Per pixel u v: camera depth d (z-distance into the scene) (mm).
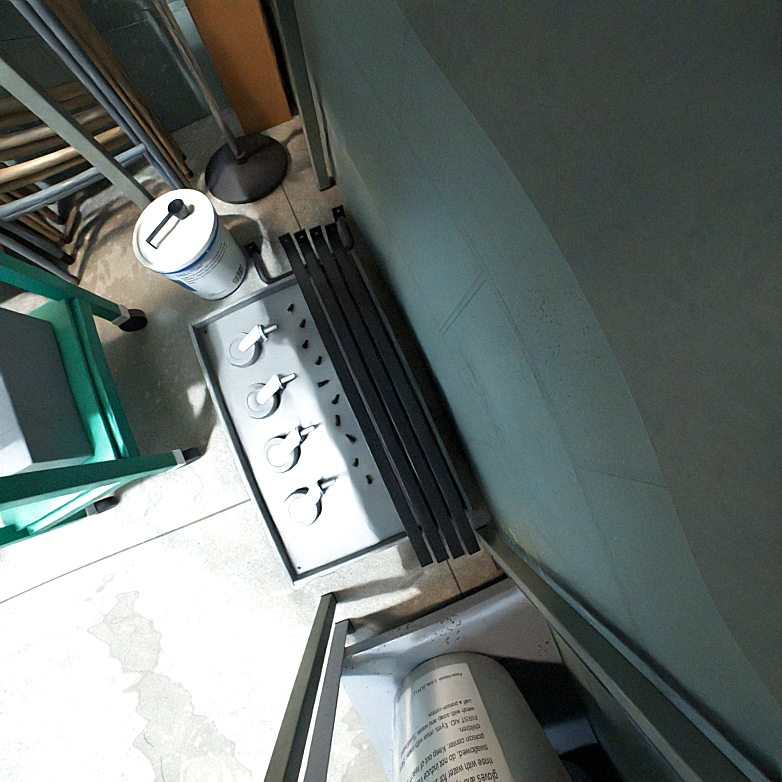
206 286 601
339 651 517
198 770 581
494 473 497
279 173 694
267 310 601
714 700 182
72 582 620
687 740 180
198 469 648
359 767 582
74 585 619
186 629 613
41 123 606
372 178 438
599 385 185
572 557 319
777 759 164
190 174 704
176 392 663
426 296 455
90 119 517
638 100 70
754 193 60
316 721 373
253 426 580
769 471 77
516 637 501
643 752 326
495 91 112
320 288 551
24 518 423
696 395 90
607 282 109
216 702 596
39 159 500
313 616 618
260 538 634
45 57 540
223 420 554
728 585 102
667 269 83
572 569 330
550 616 330
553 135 99
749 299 67
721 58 58
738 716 171
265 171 686
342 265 555
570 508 286
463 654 489
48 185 707
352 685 493
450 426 656
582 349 188
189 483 645
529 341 246
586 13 73
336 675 455
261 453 575
